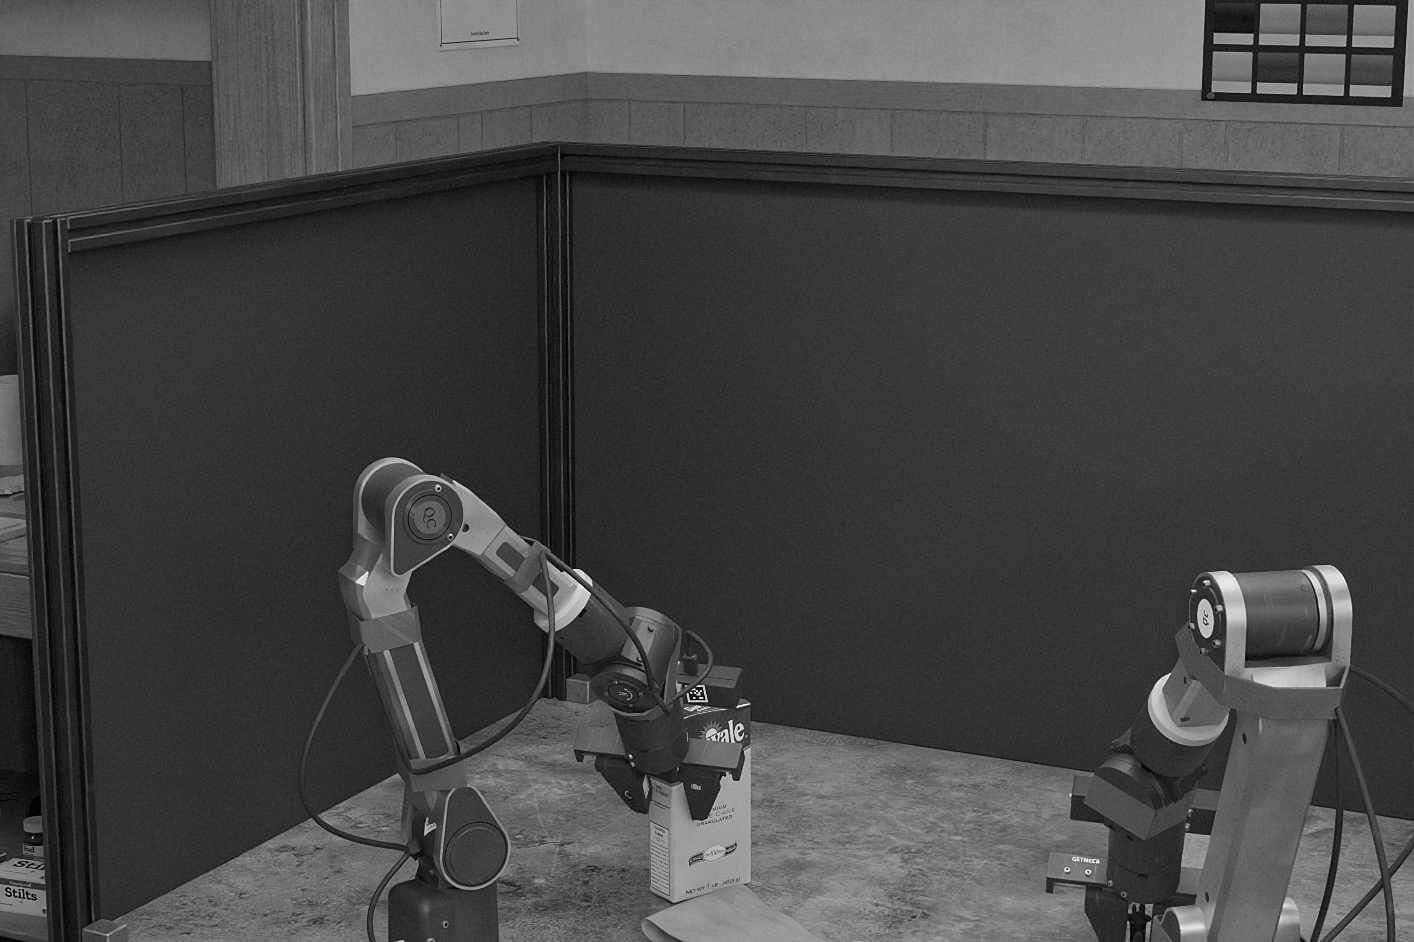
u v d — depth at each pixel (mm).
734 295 2808
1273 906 1798
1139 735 1904
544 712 2926
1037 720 2738
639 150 2794
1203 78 3374
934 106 3551
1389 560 2537
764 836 2528
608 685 2157
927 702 2792
